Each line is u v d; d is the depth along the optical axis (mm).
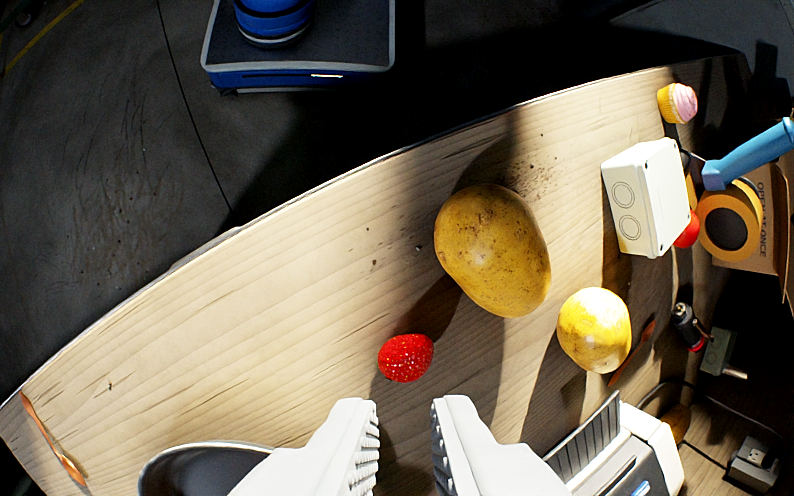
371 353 237
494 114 251
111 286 816
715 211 300
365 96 1013
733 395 436
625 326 231
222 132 904
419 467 265
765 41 546
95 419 163
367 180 223
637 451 255
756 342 487
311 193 214
